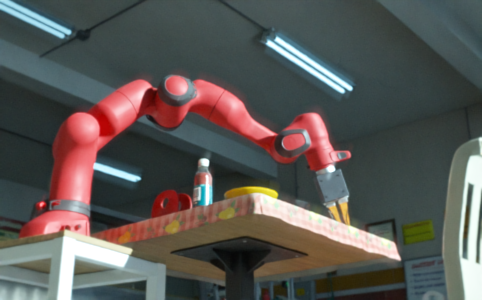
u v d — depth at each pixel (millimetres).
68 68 5732
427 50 5445
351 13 4939
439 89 6104
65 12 4928
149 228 1806
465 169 1395
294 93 6181
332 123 6824
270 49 5431
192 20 5029
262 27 5091
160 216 1884
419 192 6505
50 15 4939
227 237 1857
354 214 6916
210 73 5816
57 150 1856
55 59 5586
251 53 5491
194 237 1857
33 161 7863
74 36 5063
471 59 5135
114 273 1901
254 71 5782
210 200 1784
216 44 5357
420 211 6440
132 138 7200
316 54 5506
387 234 6588
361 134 7094
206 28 5133
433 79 5920
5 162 7895
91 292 3671
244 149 7386
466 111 6409
